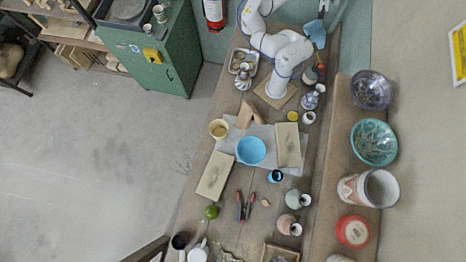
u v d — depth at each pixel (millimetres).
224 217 915
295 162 912
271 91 1024
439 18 420
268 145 996
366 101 531
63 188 1761
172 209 1731
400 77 519
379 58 642
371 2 769
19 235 1653
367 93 537
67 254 1624
